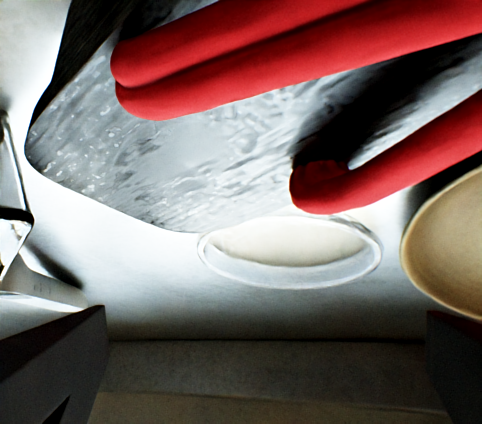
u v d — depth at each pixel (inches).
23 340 3.19
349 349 21.67
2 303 24.75
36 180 14.55
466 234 13.56
